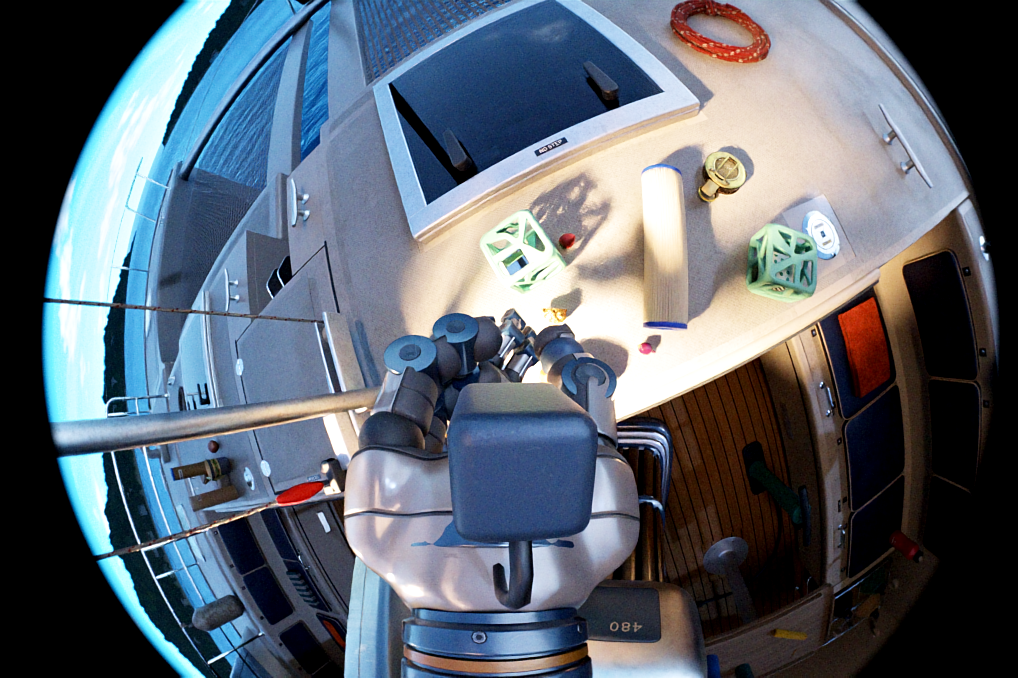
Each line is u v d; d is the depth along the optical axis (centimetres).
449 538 7.3
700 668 20.9
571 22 54.3
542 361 16.6
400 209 61.6
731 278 42.9
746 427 119.2
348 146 69.0
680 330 43.8
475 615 6.1
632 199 47.8
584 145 46.5
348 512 8.7
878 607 43.0
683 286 40.3
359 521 8.2
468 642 5.3
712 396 125.1
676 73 44.3
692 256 44.9
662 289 40.6
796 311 39.2
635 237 47.7
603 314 49.2
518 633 5.6
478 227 55.9
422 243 59.6
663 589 38.2
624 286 48.2
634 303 47.7
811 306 38.2
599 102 64.8
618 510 9.1
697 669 20.8
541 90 69.6
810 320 38.4
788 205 39.0
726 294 43.2
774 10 32.8
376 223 63.6
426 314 58.6
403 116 66.9
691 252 45.0
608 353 48.8
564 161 49.5
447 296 57.4
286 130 124.7
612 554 8.5
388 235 62.3
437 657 5.1
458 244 57.0
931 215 24.0
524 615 6.2
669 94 41.3
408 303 60.0
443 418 15.3
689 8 39.0
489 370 16.9
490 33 57.4
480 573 6.8
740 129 41.1
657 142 46.3
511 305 53.7
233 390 86.4
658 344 46.5
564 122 68.0
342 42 118.9
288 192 77.6
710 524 121.3
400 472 9.0
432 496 8.3
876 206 31.4
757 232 37.9
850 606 52.7
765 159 40.0
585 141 46.1
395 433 10.1
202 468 94.7
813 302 38.1
